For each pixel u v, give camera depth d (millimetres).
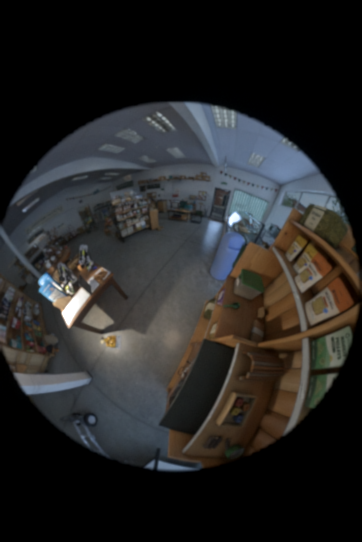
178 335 1361
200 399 362
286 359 250
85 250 1080
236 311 723
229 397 241
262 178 1827
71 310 790
